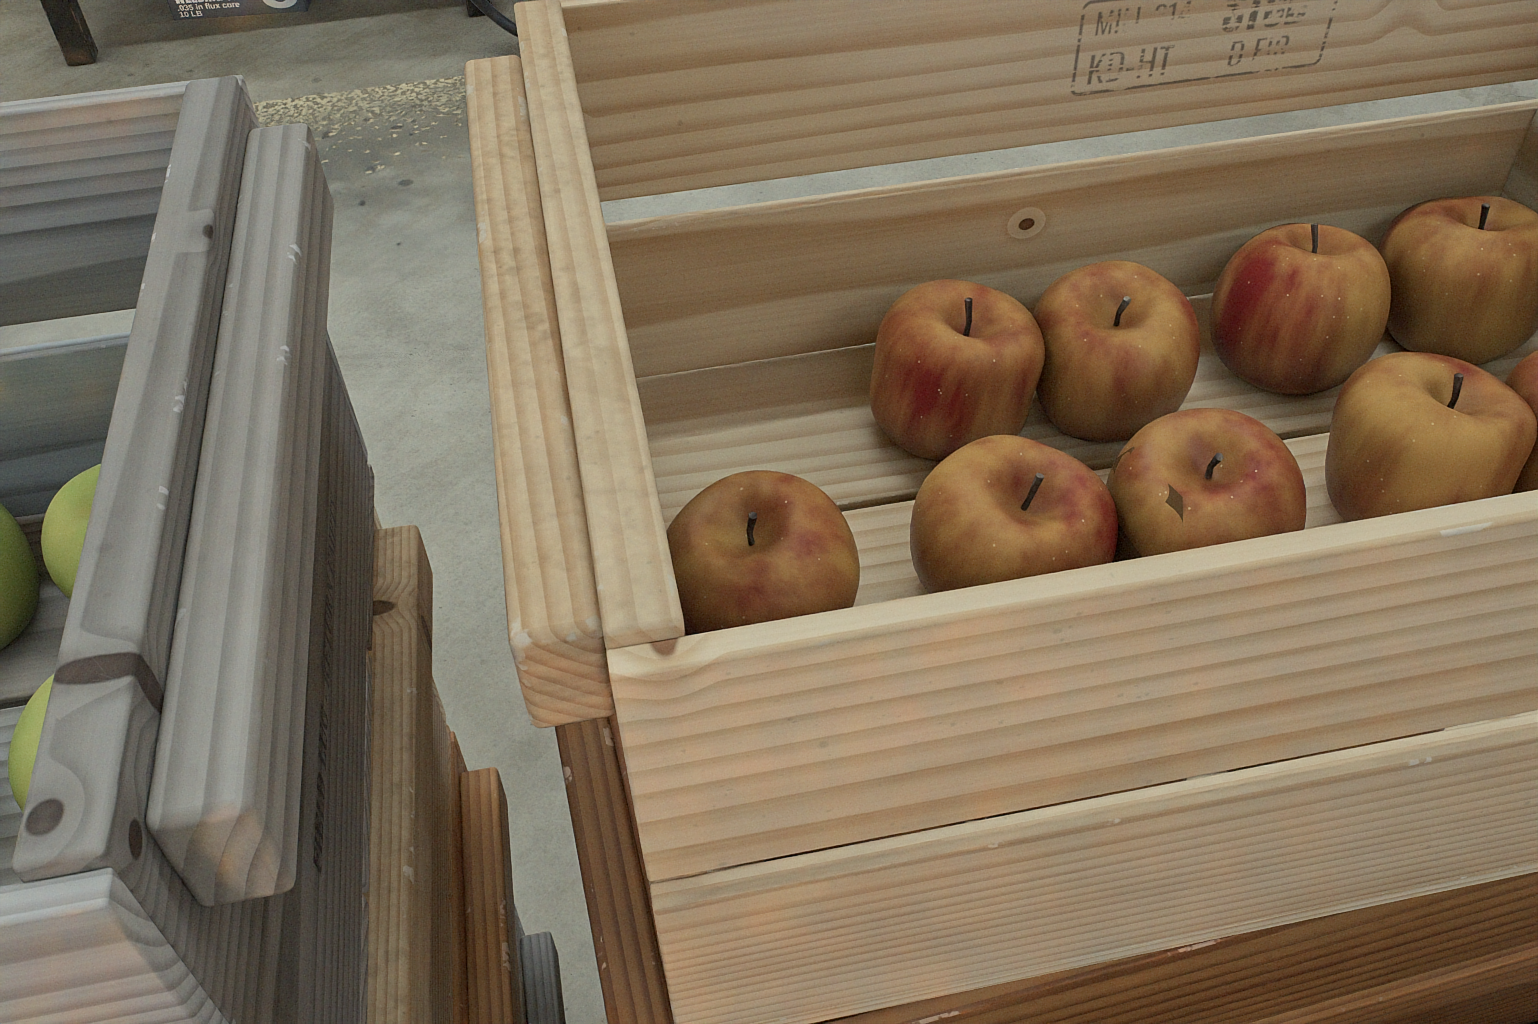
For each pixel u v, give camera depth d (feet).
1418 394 1.561
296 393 1.132
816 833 1.029
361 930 1.337
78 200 1.460
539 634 0.909
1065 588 0.889
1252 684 1.001
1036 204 1.836
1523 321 1.809
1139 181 1.843
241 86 1.410
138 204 1.477
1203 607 0.919
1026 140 1.760
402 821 1.505
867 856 1.093
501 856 2.155
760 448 1.824
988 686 0.935
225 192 1.268
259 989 0.989
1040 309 1.756
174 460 0.989
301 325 1.197
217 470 1.030
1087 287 1.736
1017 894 1.168
